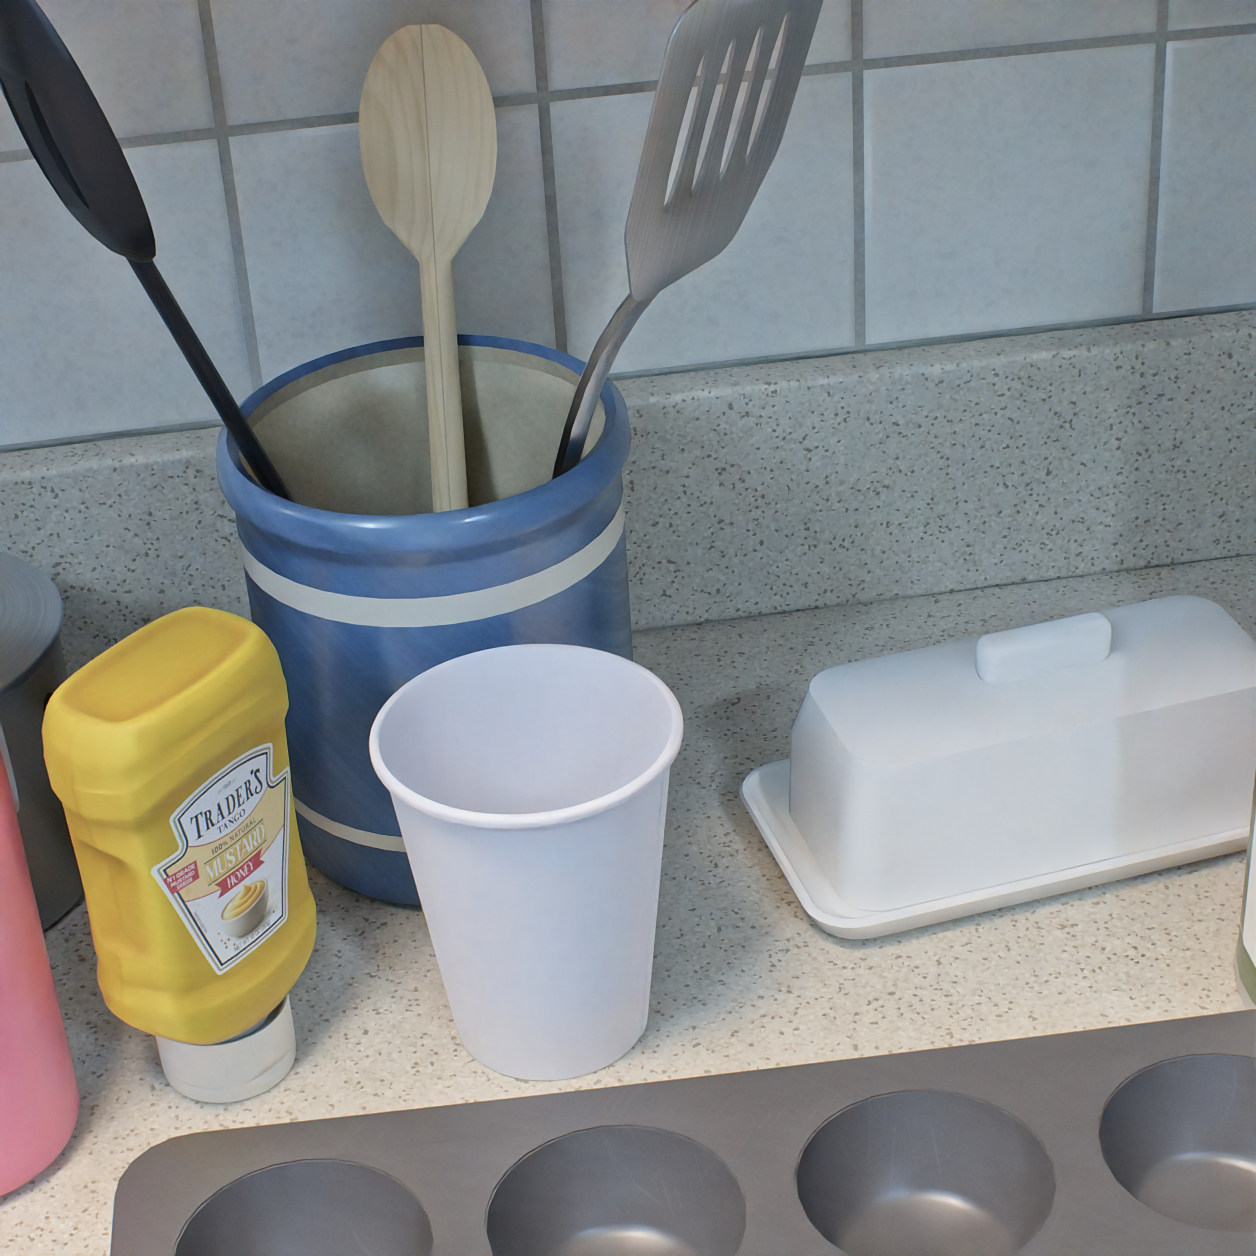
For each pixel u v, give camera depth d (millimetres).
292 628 785
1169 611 841
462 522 745
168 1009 719
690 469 933
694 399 918
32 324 886
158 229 874
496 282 903
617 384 926
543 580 771
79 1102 749
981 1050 710
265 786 722
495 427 856
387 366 850
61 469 898
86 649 938
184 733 682
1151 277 939
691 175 679
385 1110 751
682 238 697
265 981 740
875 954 799
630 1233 700
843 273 920
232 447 791
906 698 806
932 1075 703
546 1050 749
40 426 907
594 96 872
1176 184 919
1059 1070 701
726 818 864
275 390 825
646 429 922
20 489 900
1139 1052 705
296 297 895
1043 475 956
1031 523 966
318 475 850
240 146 863
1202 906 808
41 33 663
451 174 823
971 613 966
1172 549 981
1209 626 832
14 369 894
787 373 925
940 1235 692
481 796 776
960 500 956
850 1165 697
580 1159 695
